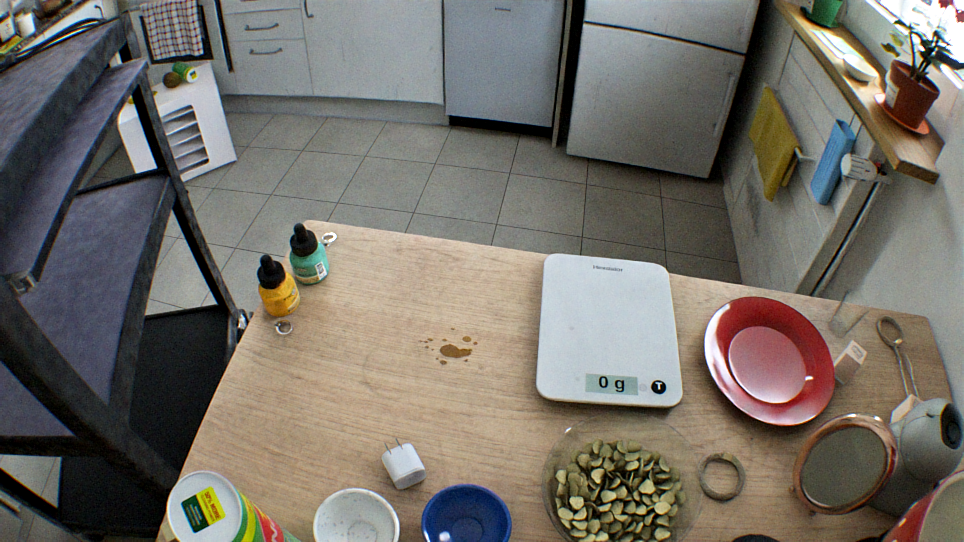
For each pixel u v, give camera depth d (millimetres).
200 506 306
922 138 759
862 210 980
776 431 551
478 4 1771
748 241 1560
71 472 921
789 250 1236
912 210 774
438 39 1915
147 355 1197
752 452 534
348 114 2318
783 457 527
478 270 710
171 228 1809
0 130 448
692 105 1824
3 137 433
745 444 541
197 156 1995
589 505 473
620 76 1803
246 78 2153
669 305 657
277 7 1869
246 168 2067
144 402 1101
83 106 640
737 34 1573
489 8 1777
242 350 604
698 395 588
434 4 1805
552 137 2168
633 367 593
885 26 953
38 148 458
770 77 1609
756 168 1544
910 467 409
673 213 1955
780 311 655
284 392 570
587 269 694
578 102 1918
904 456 421
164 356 1202
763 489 501
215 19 1881
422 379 594
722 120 1777
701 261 1788
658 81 1785
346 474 509
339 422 550
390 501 493
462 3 1777
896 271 819
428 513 458
